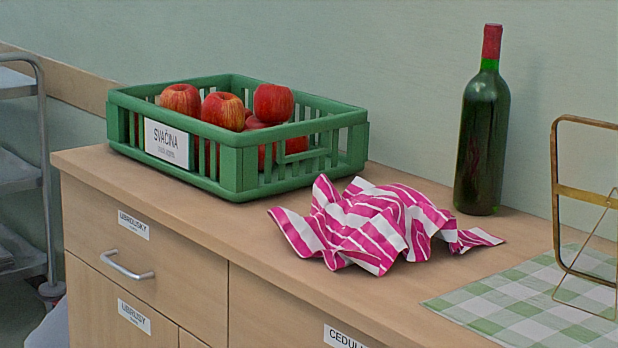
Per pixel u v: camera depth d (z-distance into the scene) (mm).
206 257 1328
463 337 1006
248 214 1365
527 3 1350
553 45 1328
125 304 1558
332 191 1297
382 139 1639
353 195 1373
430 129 1545
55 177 2769
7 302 2934
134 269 1510
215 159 1421
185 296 1395
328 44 1705
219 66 1992
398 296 1103
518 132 1405
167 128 1495
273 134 1398
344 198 1383
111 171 1548
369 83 1639
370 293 1109
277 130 1402
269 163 1423
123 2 2263
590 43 1281
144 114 1537
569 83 1319
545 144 1370
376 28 1601
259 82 1740
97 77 2427
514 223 1366
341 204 1239
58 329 2077
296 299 1176
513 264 1213
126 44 2289
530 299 1102
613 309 1083
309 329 1166
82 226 1636
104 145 1701
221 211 1374
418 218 1245
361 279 1148
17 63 2818
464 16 1445
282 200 1432
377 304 1080
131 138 1607
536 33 1347
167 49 2144
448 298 1095
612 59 1259
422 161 1573
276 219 1213
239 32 1913
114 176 1522
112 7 2310
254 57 1889
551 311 1072
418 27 1524
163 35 2147
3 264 2640
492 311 1066
